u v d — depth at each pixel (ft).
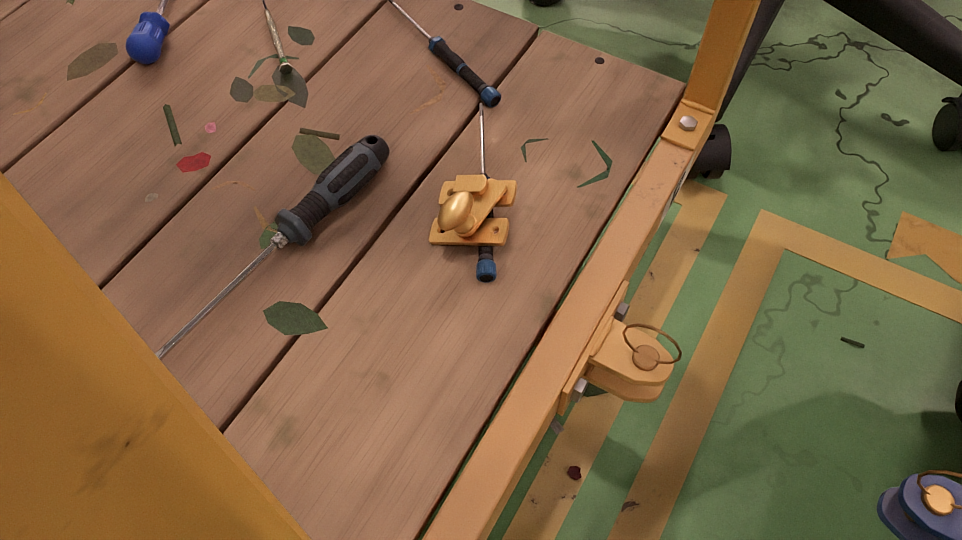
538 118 2.092
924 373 2.416
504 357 1.694
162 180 1.968
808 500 2.196
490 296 1.780
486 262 1.771
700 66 1.988
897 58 3.211
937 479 1.560
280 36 2.271
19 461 0.247
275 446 1.581
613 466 2.249
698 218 2.744
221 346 1.707
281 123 2.079
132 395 0.286
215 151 2.022
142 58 2.150
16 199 0.208
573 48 2.246
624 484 2.220
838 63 3.194
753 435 2.303
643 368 1.685
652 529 2.146
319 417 1.616
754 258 2.650
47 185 1.958
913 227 2.727
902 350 2.461
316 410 1.624
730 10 1.819
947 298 2.563
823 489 2.214
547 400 1.636
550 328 1.733
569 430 2.306
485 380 1.663
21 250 0.212
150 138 2.047
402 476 1.547
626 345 1.727
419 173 1.986
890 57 3.214
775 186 2.831
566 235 1.876
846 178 2.853
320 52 2.233
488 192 1.832
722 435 2.302
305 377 1.666
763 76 3.150
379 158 1.923
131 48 2.132
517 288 1.792
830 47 3.247
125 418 0.289
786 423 2.324
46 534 0.276
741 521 2.163
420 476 1.547
